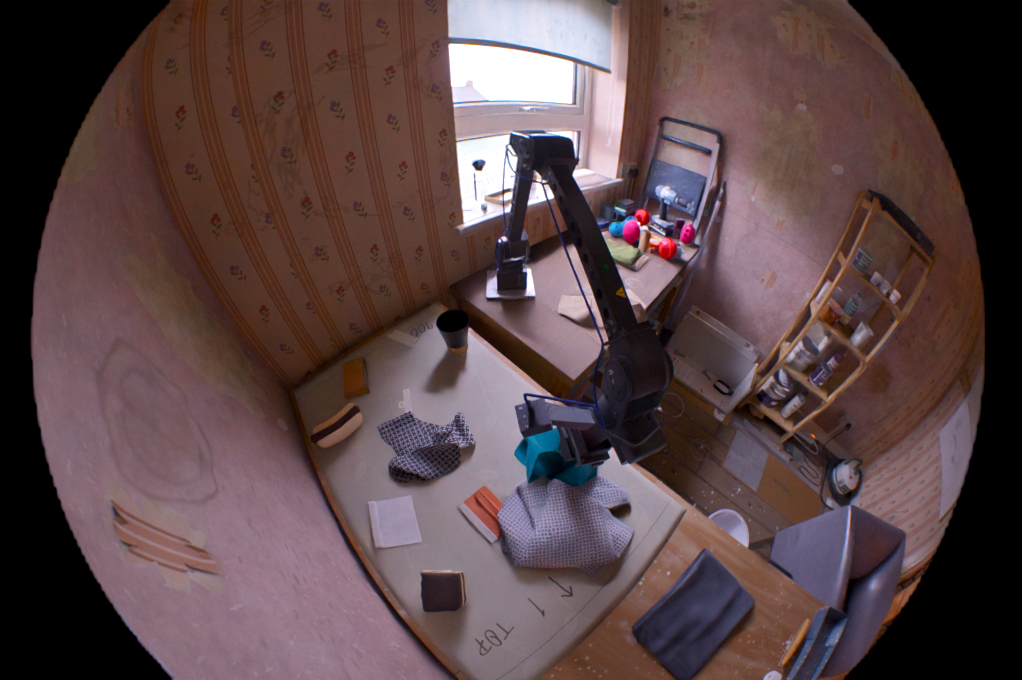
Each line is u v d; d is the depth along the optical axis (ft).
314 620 0.546
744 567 1.034
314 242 1.839
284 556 0.720
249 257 1.471
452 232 2.804
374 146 1.735
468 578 1.249
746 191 3.352
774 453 3.767
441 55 1.523
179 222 0.897
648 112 3.847
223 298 1.425
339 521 1.527
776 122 2.199
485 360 2.408
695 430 4.440
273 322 1.872
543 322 2.715
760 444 3.974
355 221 2.010
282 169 1.332
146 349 0.476
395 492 1.619
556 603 1.126
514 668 0.830
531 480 1.640
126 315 0.374
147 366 0.460
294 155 1.338
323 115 1.303
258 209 1.353
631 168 4.323
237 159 1.034
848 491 2.384
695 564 1.137
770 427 4.188
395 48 1.269
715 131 3.101
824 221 2.379
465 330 2.257
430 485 1.670
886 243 1.431
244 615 0.293
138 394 0.367
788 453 3.688
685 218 4.634
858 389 2.601
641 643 0.859
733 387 4.899
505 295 2.928
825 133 1.588
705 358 5.244
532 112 3.233
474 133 2.872
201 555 0.314
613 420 1.237
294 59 0.868
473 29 1.631
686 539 1.293
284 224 1.571
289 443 1.611
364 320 2.607
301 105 1.141
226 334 1.370
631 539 1.363
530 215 3.462
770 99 2.024
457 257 3.045
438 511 1.547
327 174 1.610
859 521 0.909
